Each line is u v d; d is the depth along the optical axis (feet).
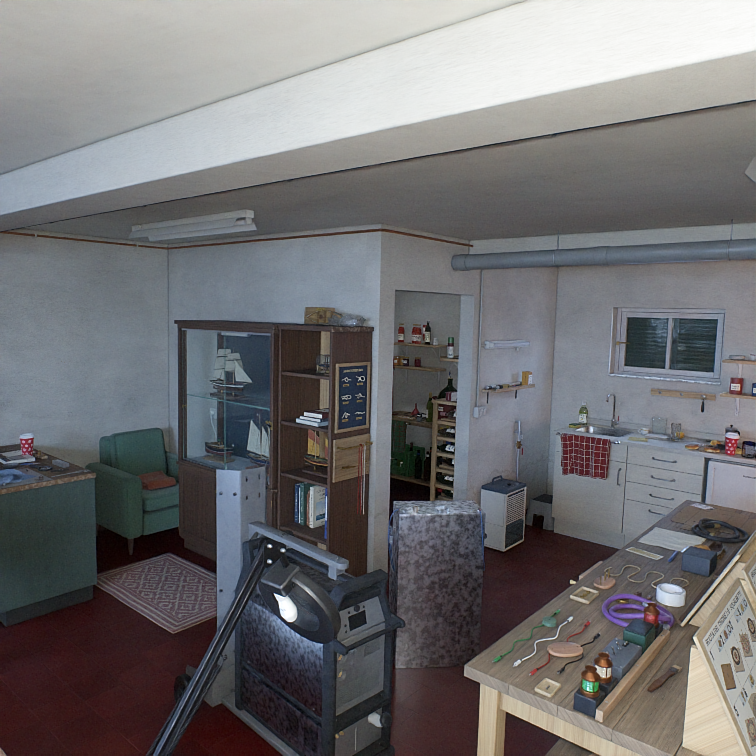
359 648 7.804
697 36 3.048
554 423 19.529
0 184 8.842
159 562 15.058
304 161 5.350
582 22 3.408
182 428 15.766
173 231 12.765
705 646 4.932
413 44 4.137
